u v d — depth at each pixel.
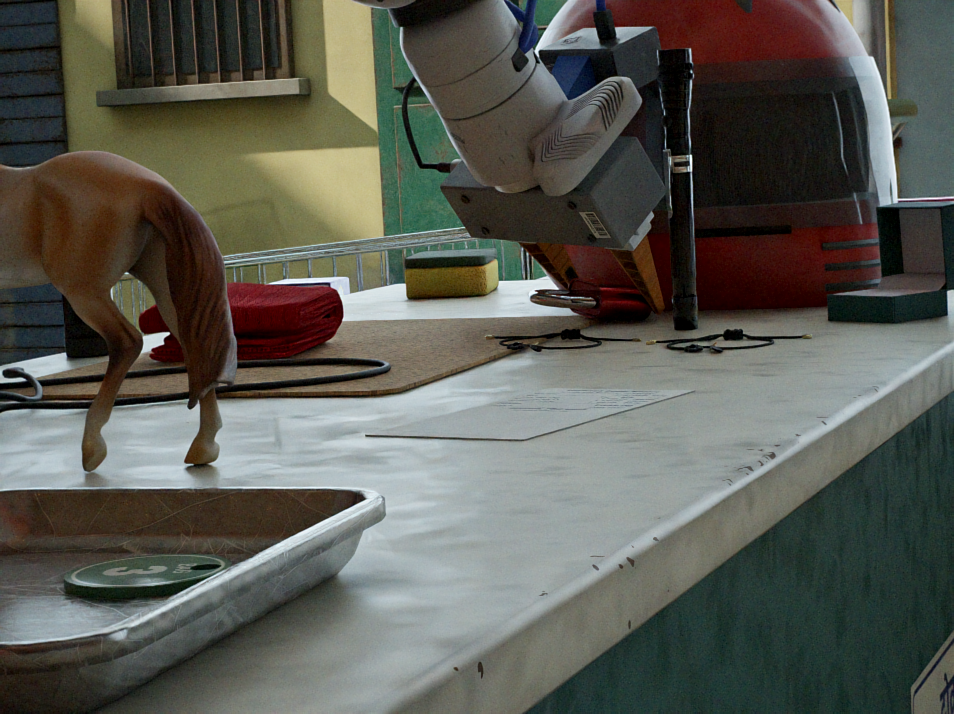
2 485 0.869
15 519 0.704
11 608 0.612
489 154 1.351
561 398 1.045
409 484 0.817
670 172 1.351
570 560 0.657
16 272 0.896
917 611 1.255
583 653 0.628
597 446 0.888
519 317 1.485
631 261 1.400
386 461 0.878
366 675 0.530
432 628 0.577
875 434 1.007
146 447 0.957
